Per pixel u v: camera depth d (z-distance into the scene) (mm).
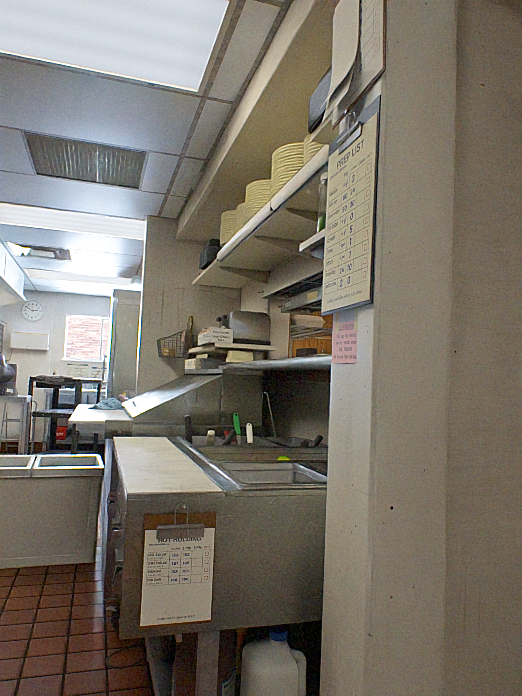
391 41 1005
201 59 1912
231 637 1441
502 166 1179
